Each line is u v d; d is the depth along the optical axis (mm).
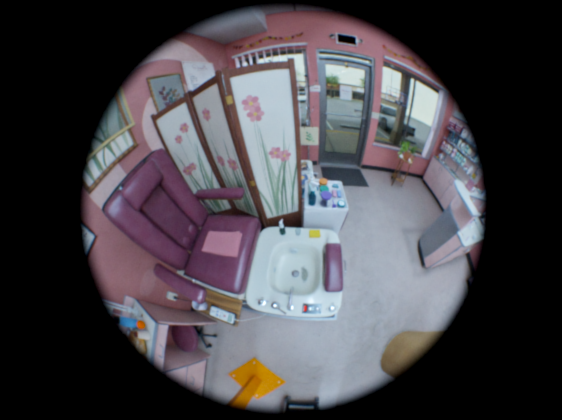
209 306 637
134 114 353
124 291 318
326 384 417
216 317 589
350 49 790
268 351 769
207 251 749
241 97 518
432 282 779
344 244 1476
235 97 509
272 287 863
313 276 1001
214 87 456
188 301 976
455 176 954
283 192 1100
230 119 598
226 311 623
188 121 677
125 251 426
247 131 677
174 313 643
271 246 1046
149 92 381
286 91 540
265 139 742
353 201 1900
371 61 851
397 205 1724
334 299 714
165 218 584
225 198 875
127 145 391
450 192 1114
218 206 1375
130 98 249
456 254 560
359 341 700
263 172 918
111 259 290
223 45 831
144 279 541
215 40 636
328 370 543
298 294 857
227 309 633
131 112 319
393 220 1559
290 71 444
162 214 563
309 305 712
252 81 462
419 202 1675
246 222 896
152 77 314
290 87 524
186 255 693
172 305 746
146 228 427
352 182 2184
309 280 992
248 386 360
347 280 1188
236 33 623
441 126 984
